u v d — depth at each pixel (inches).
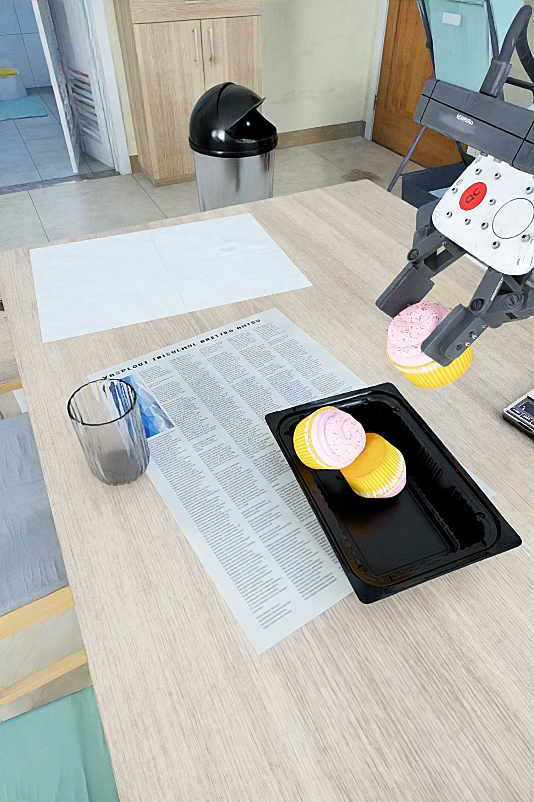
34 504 34.45
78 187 119.71
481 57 75.66
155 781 14.50
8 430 39.47
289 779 14.54
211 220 40.47
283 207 42.30
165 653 16.99
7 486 35.51
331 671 16.60
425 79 120.94
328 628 17.59
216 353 28.40
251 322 30.54
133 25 97.52
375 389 23.57
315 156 135.21
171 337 29.46
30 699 42.37
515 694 16.14
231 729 15.42
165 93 107.01
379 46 130.03
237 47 107.78
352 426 19.51
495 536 18.26
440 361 14.54
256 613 17.95
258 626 17.62
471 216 13.92
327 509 19.09
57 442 23.66
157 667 16.67
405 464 22.37
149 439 23.80
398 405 23.05
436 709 15.83
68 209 110.99
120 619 17.79
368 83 138.40
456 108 12.42
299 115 136.27
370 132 143.40
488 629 17.59
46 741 24.77
